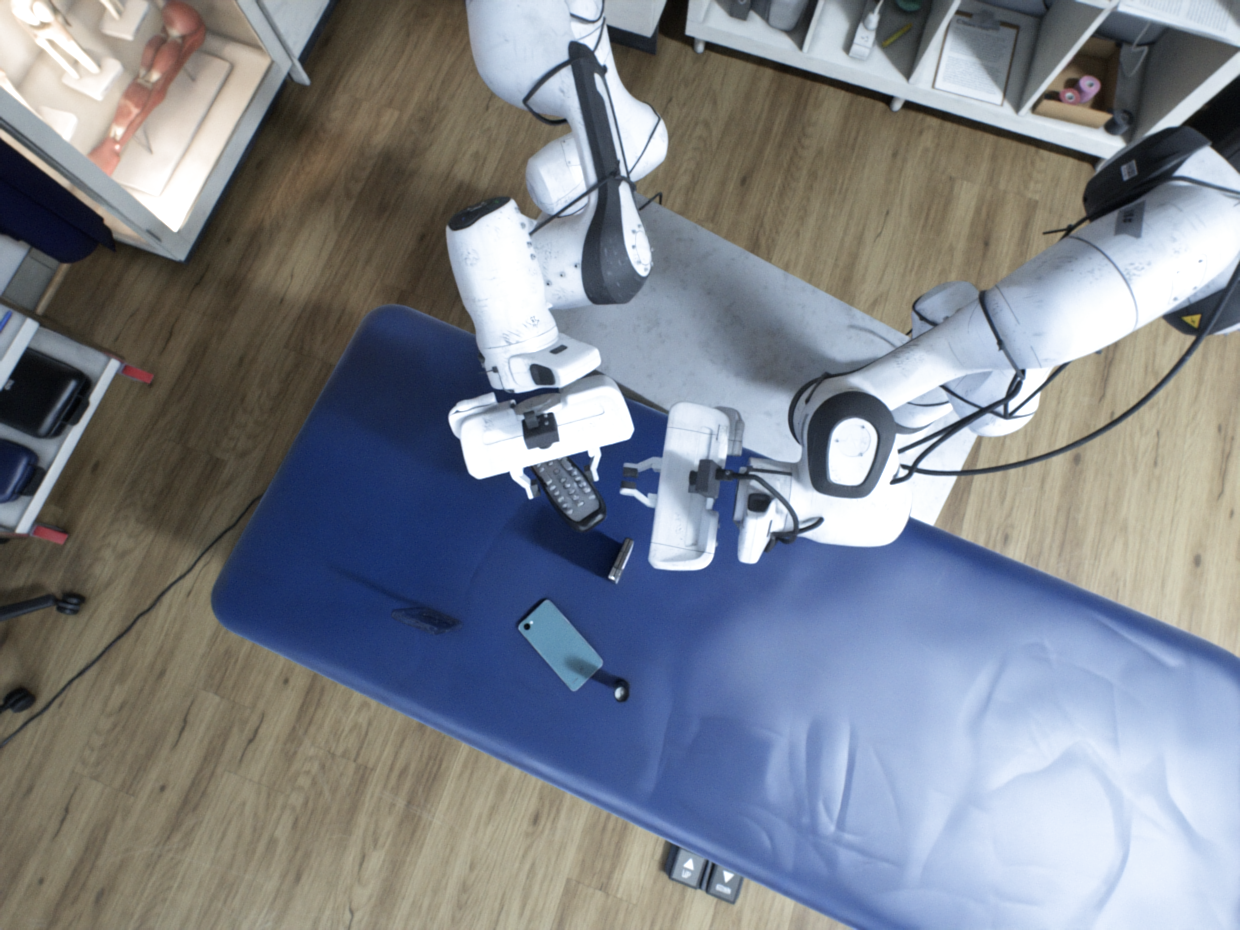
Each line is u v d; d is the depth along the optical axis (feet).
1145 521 5.610
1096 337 1.773
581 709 3.161
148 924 4.922
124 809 5.096
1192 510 5.632
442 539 3.340
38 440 5.361
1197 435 5.780
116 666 5.332
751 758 3.115
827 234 6.211
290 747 5.198
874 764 3.112
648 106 3.158
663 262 4.351
